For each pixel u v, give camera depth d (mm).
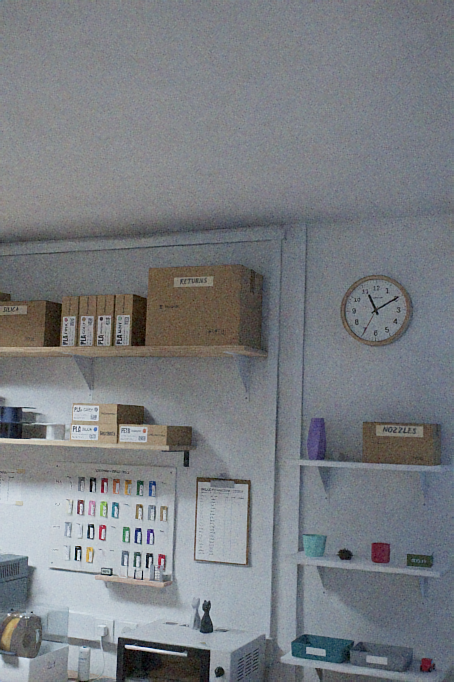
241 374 3337
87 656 3375
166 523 3452
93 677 3465
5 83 2080
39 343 3491
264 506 3289
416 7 1643
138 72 1989
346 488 3195
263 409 3356
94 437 3378
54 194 3073
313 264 3340
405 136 2353
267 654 3213
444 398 3091
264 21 1720
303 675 3182
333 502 3208
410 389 3142
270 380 3334
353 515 3174
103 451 3616
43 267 3837
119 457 3583
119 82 2050
